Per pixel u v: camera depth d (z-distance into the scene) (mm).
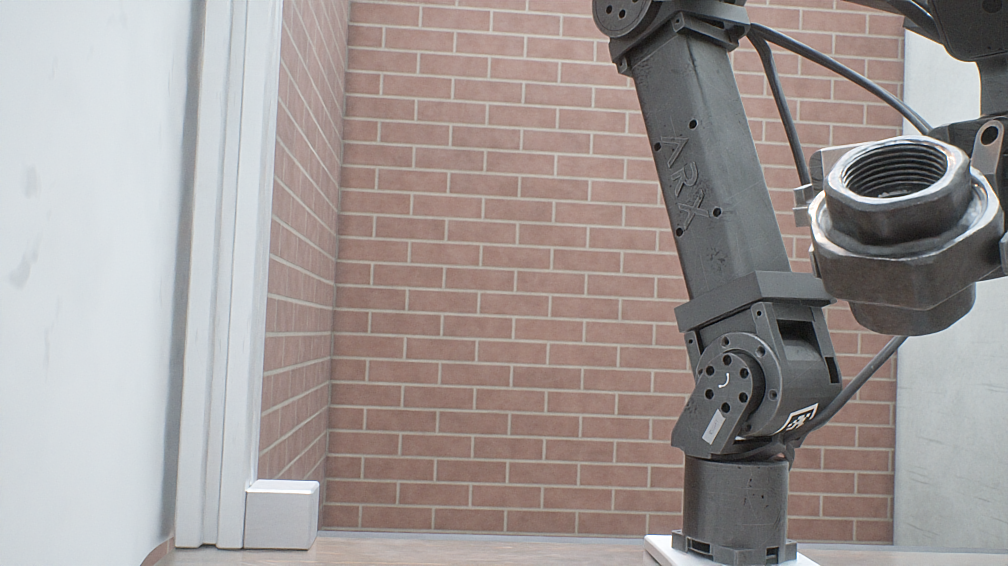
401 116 2847
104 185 415
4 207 336
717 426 514
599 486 2846
